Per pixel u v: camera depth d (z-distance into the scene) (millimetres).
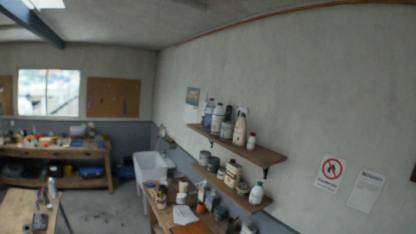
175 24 1513
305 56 806
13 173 1356
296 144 851
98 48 2419
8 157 1514
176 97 2216
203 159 1338
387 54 427
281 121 944
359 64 557
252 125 1136
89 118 2536
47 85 2049
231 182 1072
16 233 402
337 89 663
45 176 1833
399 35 353
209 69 1586
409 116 348
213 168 1239
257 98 1104
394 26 365
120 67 2708
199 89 1716
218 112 1197
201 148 1675
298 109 851
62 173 2010
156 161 2553
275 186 941
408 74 345
